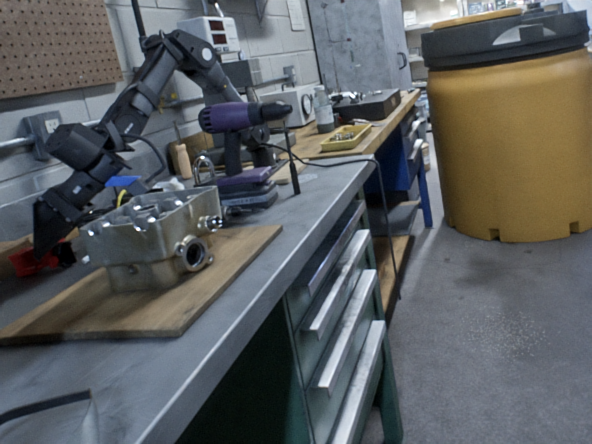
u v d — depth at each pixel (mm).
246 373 885
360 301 1171
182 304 648
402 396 1667
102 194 1295
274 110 1012
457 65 2656
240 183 1042
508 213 2646
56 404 457
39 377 565
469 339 1909
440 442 1458
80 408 496
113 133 907
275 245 828
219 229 924
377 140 1677
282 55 2657
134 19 1553
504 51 2488
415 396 1657
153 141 1568
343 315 1123
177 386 499
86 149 859
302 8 3047
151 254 692
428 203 3025
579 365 1679
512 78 2505
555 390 1586
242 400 899
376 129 1793
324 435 942
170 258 710
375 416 1599
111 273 713
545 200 2593
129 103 948
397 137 2444
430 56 2786
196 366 527
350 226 1141
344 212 1213
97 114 1362
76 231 1072
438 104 2810
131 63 1515
